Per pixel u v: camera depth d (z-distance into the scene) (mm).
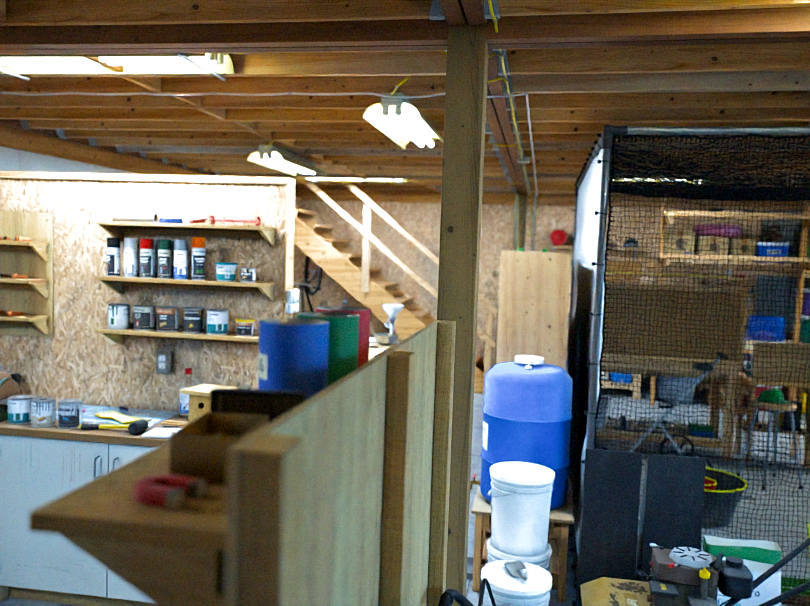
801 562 4565
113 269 3844
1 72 3831
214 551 662
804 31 2533
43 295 4100
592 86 3760
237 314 3965
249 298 3947
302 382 1055
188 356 4033
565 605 3880
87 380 4151
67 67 3755
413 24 2762
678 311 6698
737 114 4431
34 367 4204
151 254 3819
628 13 2625
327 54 3564
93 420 3791
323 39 2827
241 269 3735
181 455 784
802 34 2566
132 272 3839
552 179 8378
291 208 3926
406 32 2768
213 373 4013
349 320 1192
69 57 3538
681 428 7025
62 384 4181
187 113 5052
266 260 3915
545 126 5054
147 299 4052
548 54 3380
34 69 3793
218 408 922
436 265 10501
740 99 4036
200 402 3542
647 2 2497
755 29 2556
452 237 2789
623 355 6701
